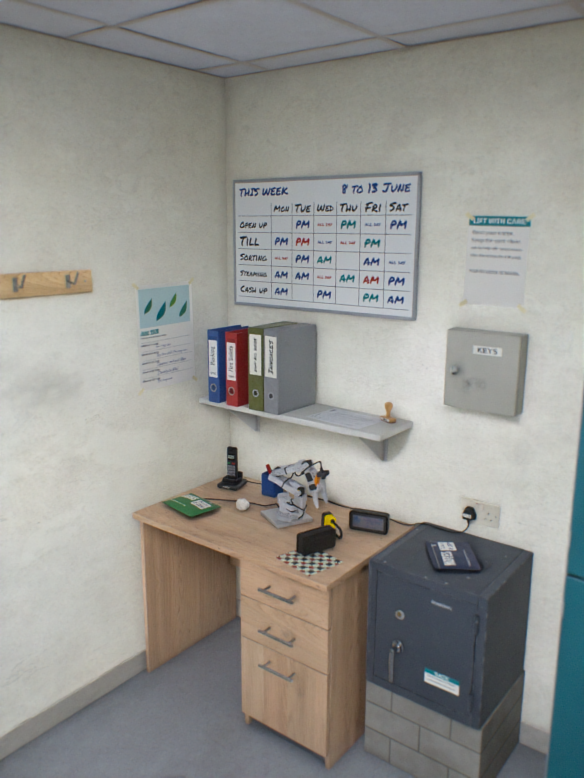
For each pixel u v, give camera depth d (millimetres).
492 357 2323
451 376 2425
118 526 2777
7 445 2343
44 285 2350
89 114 2418
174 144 2737
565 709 1970
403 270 2534
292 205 2786
